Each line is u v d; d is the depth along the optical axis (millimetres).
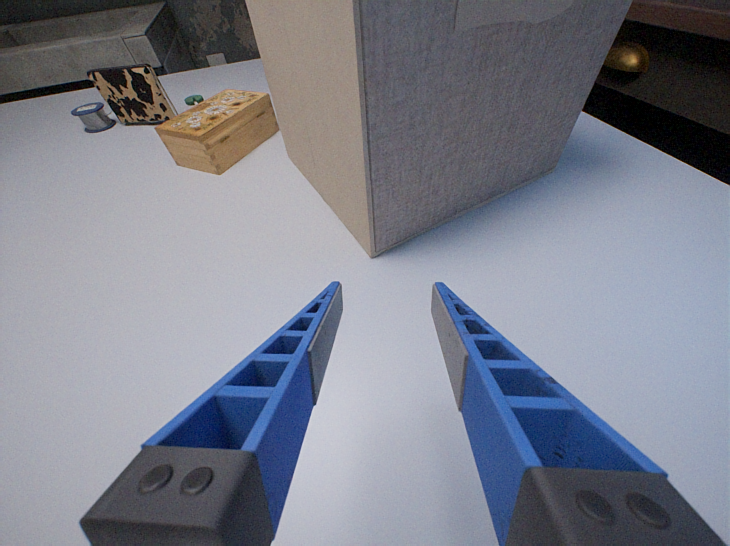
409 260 310
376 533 175
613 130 443
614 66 583
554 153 359
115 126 603
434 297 134
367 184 246
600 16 251
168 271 327
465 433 204
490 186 338
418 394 223
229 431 70
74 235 382
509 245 312
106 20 1039
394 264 308
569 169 389
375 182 249
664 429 197
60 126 627
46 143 576
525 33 225
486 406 67
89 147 549
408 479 190
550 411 61
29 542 185
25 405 242
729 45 453
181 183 443
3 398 247
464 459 195
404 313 269
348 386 231
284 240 344
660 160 387
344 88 208
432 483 188
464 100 238
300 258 324
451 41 200
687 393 210
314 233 348
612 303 259
